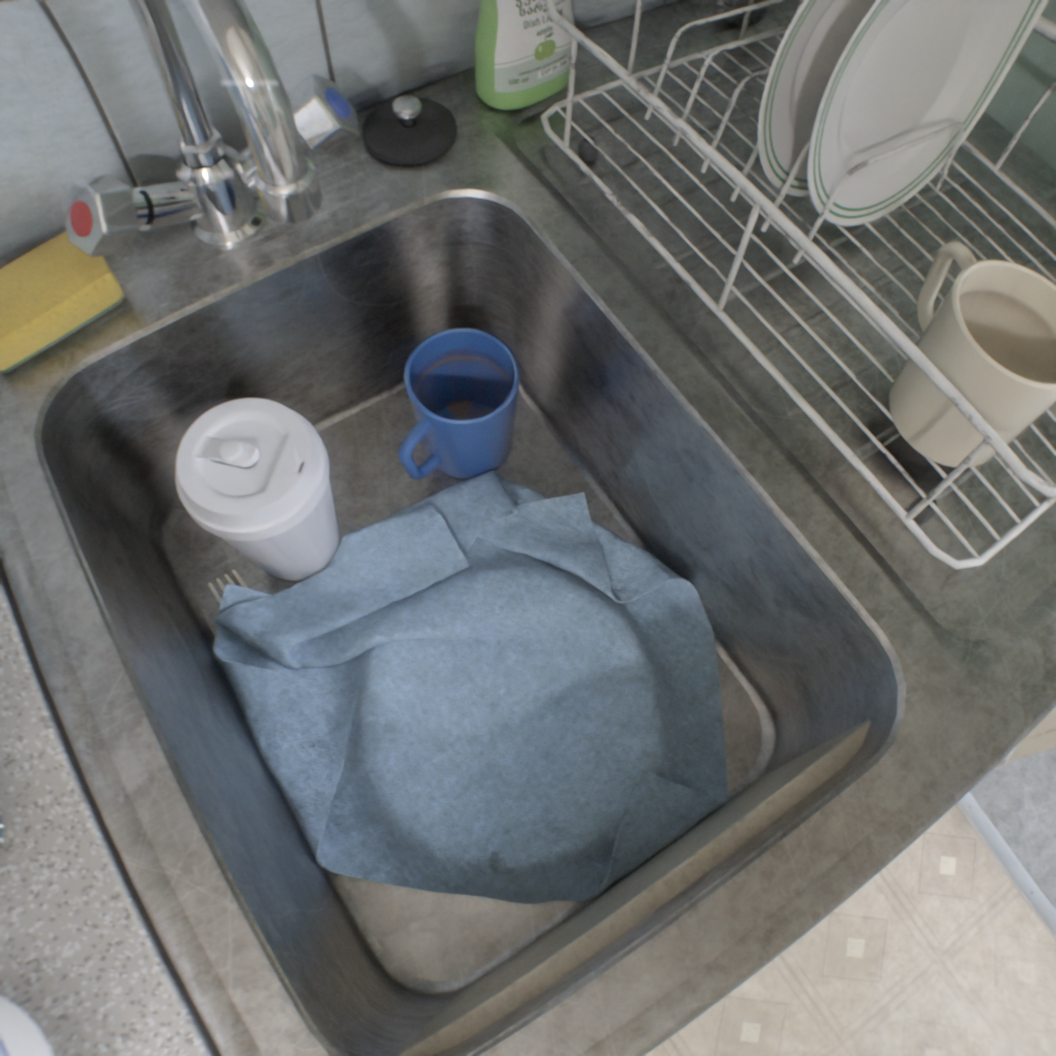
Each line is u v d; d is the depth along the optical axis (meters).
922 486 0.458
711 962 0.348
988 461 0.465
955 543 0.443
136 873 0.354
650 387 0.493
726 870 0.371
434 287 0.599
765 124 0.439
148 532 0.578
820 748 0.458
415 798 0.509
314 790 0.514
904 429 0.444
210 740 0.449
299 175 0.287
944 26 0.427
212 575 0.589
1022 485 0.441
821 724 0.484
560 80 0.566
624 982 0.344
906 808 0.377
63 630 0.403
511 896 0.498
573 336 0.548
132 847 0.359
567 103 0.504
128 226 0.431
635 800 0.509
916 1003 1.068
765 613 0.504
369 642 0.546
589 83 0.589
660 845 0.511
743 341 0.476
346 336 0.586
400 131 0.543
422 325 0.624
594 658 0.555
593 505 0.621
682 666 0.567
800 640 0.483
